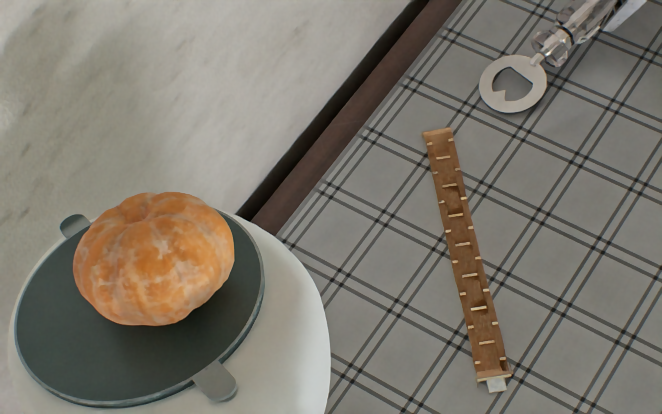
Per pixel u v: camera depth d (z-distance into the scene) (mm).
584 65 853
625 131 819
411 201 800
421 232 786
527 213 789
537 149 816
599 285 755
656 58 852
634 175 799
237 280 491
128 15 607
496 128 828
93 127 624
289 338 473
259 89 761
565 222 783
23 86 562
